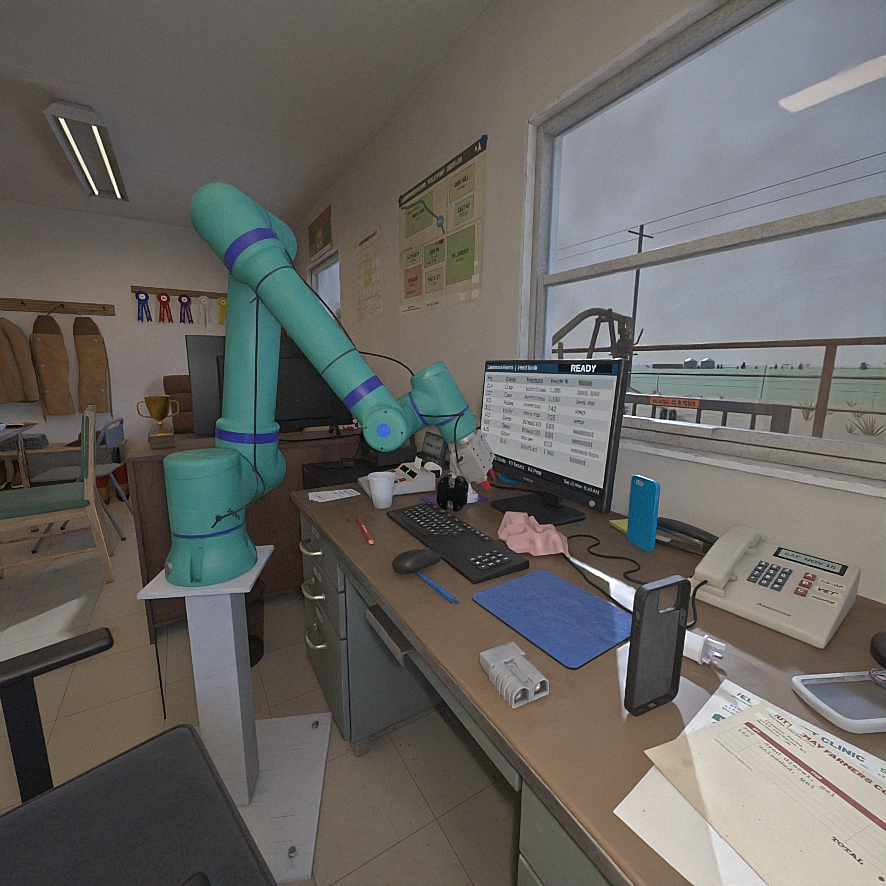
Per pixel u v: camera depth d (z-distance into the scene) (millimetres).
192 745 798
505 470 1284
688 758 454
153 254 3967
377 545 989
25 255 3530
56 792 700
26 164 2802
